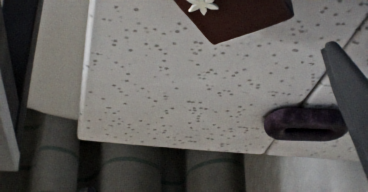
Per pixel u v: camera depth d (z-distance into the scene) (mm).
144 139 271
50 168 1198
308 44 206
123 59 212
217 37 184
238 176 1288
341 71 84
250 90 233
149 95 236
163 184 1394
